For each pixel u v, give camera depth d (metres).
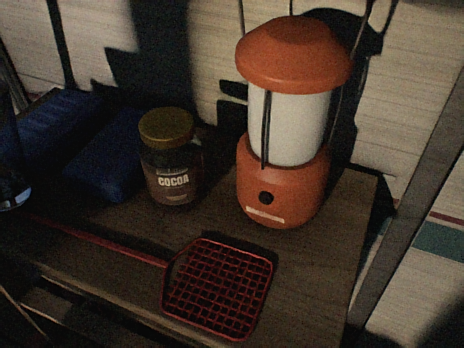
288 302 0.401
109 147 0.523
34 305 0.700
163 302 0.399
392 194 0.567
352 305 0.812
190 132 0.422
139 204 0.496
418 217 0.569
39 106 0.592
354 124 0.513
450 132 0.459
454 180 0.504
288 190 0.410
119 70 0.624
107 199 0.493
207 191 0.511
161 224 0.473
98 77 0.655
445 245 0.587
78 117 0.571
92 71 0.651
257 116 0.377
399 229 0.601
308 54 0.318
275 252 0.444
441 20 0.389
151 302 0.402
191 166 0.441
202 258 0.439
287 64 0.318
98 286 0.415
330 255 0.442
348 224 0.473
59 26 0.611
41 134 0.542
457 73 0.417
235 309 0.393
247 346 0.370
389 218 0.601
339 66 0.325
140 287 0.414
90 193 0.497
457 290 0.645
